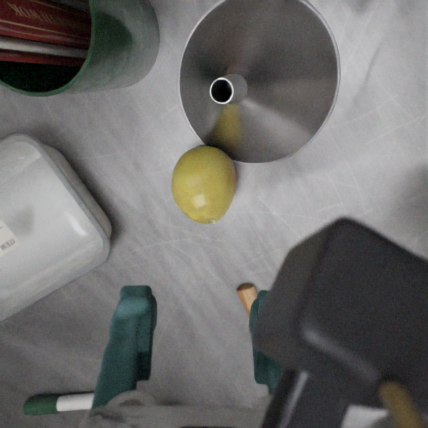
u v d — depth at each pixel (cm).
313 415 7.5
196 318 47.3
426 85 34.7
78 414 56.3
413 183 37.3
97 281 48.7
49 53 26.7
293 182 39.6
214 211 35.5
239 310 45.7
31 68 32.9
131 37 31.5
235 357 47.9
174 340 49.1
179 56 38.2
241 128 31.9
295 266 7.5
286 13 32.9
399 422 5.4
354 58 35.1
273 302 7.5
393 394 5.6
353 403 7.4
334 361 6.0
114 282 48.3
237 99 25.2
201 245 44.1
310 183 39.3
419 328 6.3
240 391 49.3
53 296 50.9
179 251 45.0
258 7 33.0
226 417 11.9
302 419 7.5
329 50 34.4
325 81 34.3
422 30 33.6
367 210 38.9
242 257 43.5
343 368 6.0
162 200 43.4
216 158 36.0
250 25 31.3
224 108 29.4
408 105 35.4
